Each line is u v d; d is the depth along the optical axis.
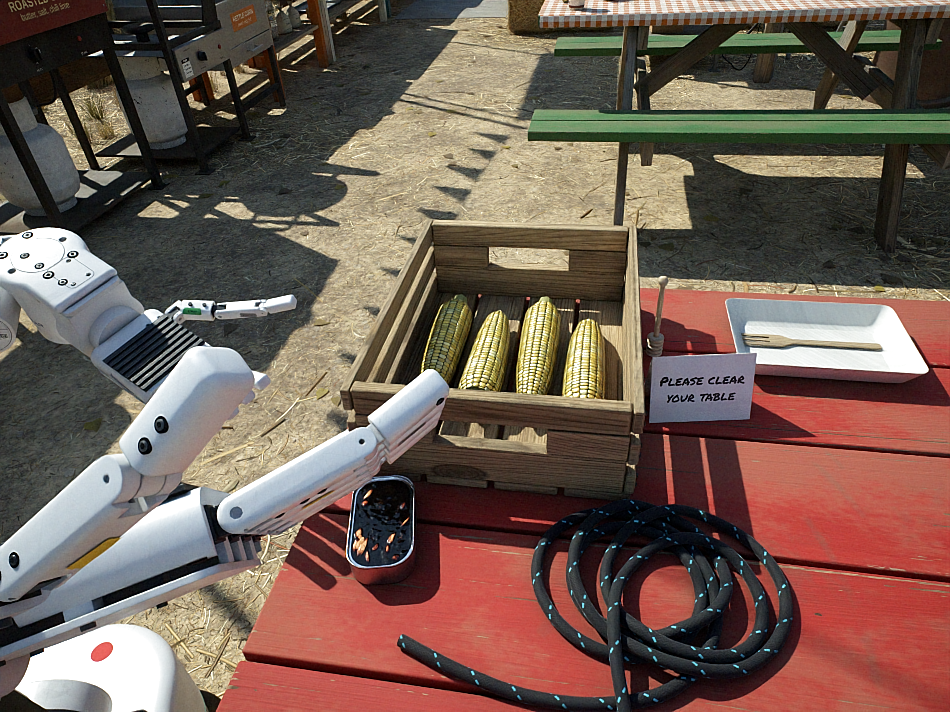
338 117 4.105
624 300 0.858
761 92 4.089
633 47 2.537
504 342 0.781
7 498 1.710
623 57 3.213
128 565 0.201
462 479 0.661
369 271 2.558
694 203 2.899
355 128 3.924
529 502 0.648
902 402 0.737
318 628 0.553
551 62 4.909
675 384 0.712
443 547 0.611
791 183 3.013
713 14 2.413
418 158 3.490
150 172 3.277
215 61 3.444
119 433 1.885
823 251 2.513
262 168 3.476
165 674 0.926
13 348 2.250
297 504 0.222
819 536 0.602
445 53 5.283
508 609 0.558
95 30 2.834
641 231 2.715
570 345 0.773
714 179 3.092
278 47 4.366
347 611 0.564
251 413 1.927
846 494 0.639
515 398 0.589
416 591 0.576
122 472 0.138
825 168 3.126
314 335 2.229
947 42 3.500
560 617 0.539
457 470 0.653
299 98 4.469
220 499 0.236
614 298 0.899
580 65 4.803
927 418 0.715
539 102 4.157
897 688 0.494
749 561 0.584
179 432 0.134
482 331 0.793
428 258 0.888
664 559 0.590
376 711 0.498
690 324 0.874
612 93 4.230
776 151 3.324
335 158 3.545
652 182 3.100
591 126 2.426
